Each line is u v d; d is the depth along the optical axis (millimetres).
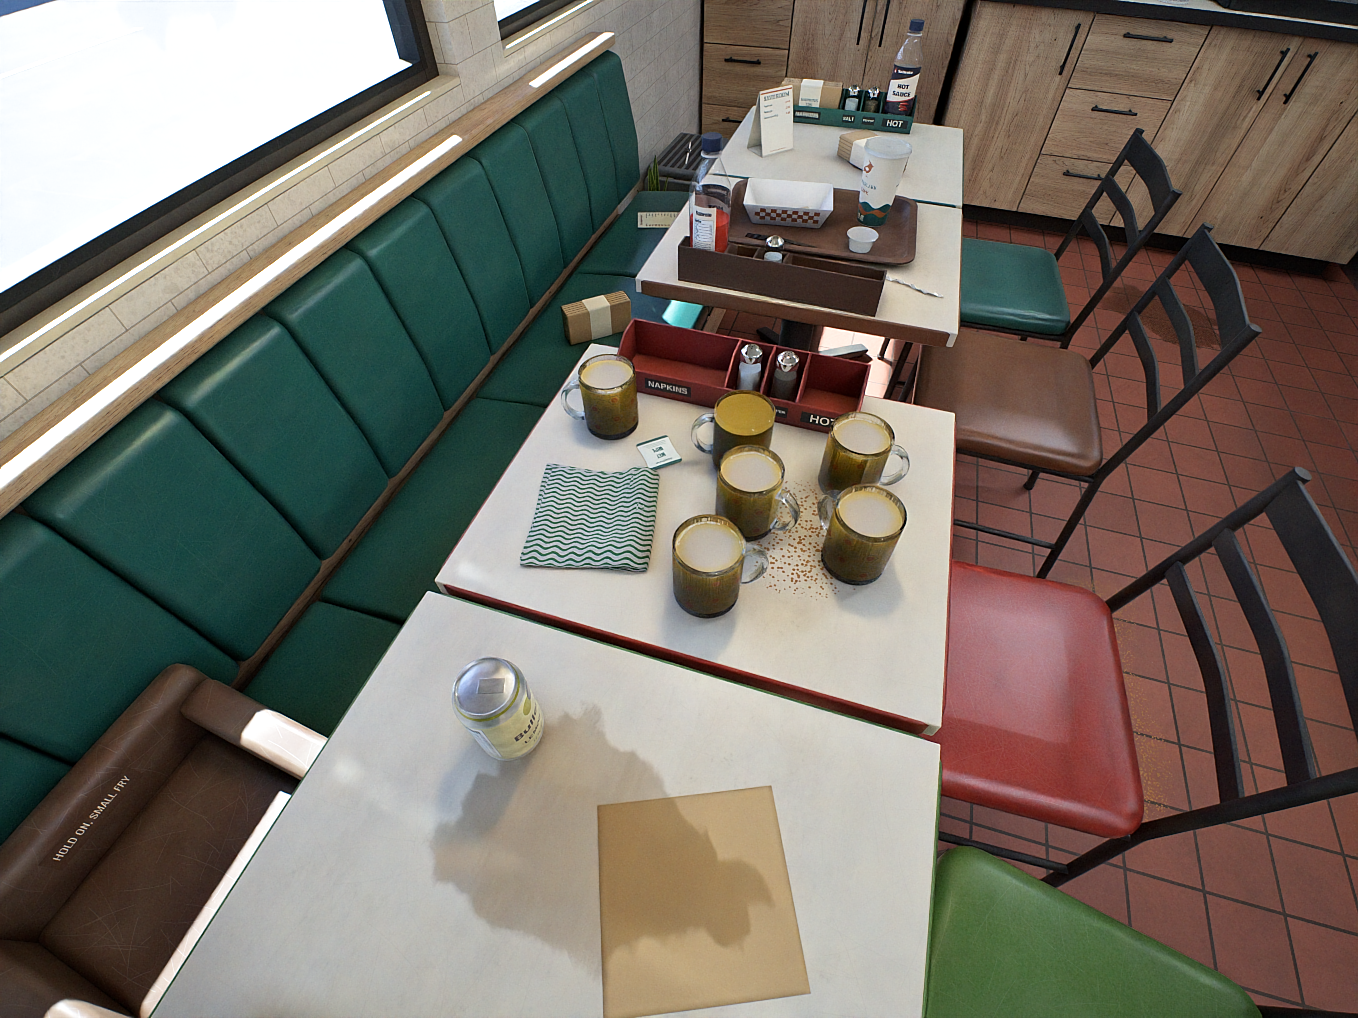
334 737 618
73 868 678
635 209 1981
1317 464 1856
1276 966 1061
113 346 793
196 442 821
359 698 644
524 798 580
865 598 716
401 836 559
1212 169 2360
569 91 1570
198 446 824
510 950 503
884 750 605
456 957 500
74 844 671
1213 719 773
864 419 780
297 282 967
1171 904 1131
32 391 716
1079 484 1812
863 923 513
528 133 1434
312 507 1009
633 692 647
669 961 497
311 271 988
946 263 1193
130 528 757
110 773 694
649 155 2481
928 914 516
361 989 485
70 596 703
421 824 566
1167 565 917
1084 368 1399
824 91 1618
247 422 885
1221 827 1214
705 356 968
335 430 1030
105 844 709
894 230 1274
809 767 596
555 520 789
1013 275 1648
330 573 1221
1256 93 2144
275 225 980
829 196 1294
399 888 532
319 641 1006
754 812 570
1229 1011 662
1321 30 1944
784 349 909
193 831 728
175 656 826
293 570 999
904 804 573
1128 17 2109
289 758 739
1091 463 1223
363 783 589
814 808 572
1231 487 1799
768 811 571
